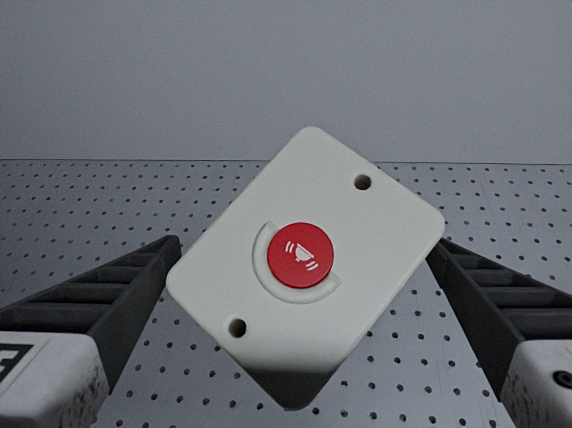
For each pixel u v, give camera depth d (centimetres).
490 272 11.5
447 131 48.2
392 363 34.4
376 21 38.7
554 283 38.6
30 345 8.3
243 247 13.0
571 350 8.0
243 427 31.6
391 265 12.2
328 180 13.4
